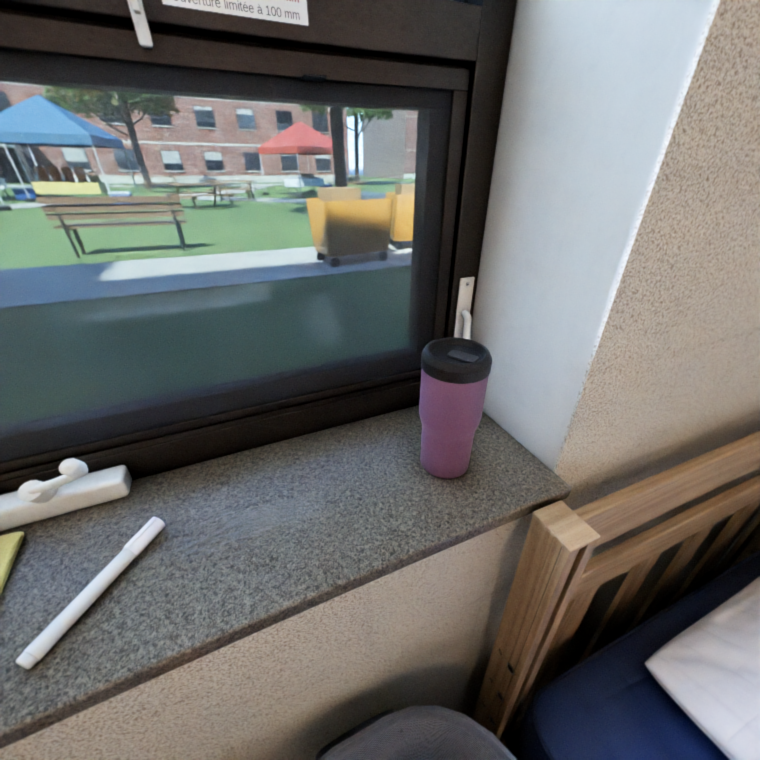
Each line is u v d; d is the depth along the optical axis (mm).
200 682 390
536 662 552
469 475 484
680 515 659
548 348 459
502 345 538
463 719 501
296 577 365
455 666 685
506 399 555
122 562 367
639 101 316
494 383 574
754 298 484
